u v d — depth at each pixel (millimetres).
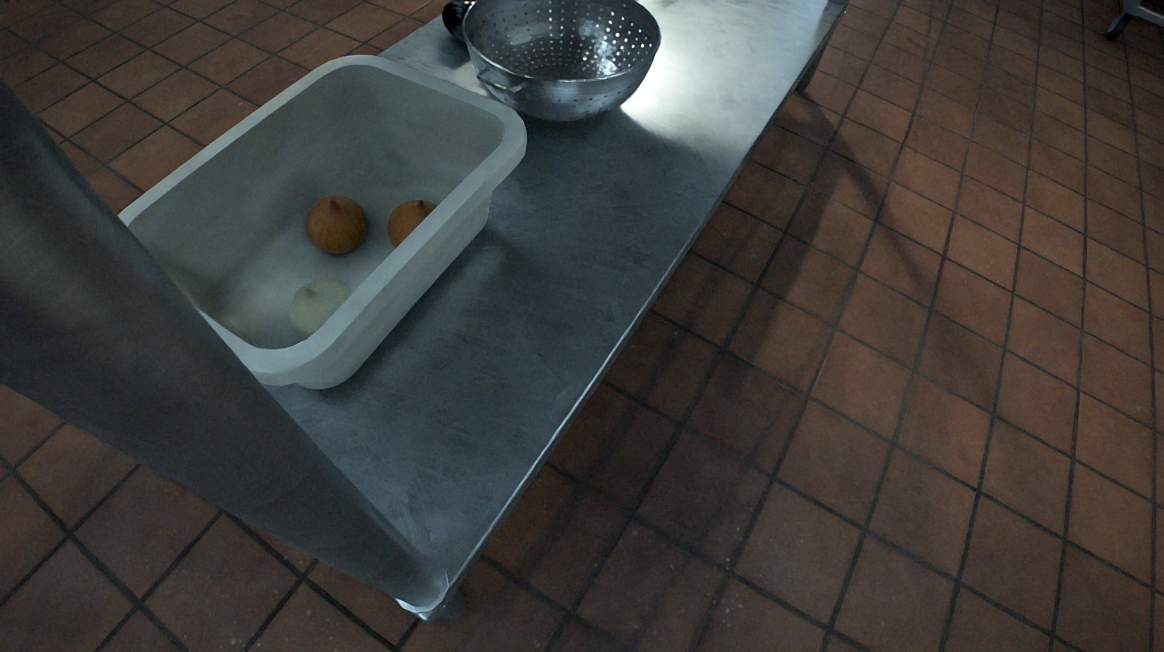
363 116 707
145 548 699
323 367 461
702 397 888
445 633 683
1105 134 1414
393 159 753
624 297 683
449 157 699
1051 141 1363
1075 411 920
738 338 951
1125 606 742
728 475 822
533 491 791
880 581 749
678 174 804
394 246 661
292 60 1290
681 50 985
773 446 851
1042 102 1466
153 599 667
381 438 568
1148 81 1621
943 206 1177
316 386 557
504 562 736
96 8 1392
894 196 1178
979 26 1680
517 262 699
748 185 1152
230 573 695
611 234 734
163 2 1418
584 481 804
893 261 1074
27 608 644
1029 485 839
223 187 587
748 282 1016
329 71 651
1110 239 1176
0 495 714
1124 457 877
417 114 679
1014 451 870
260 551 714
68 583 665
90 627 641
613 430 848
